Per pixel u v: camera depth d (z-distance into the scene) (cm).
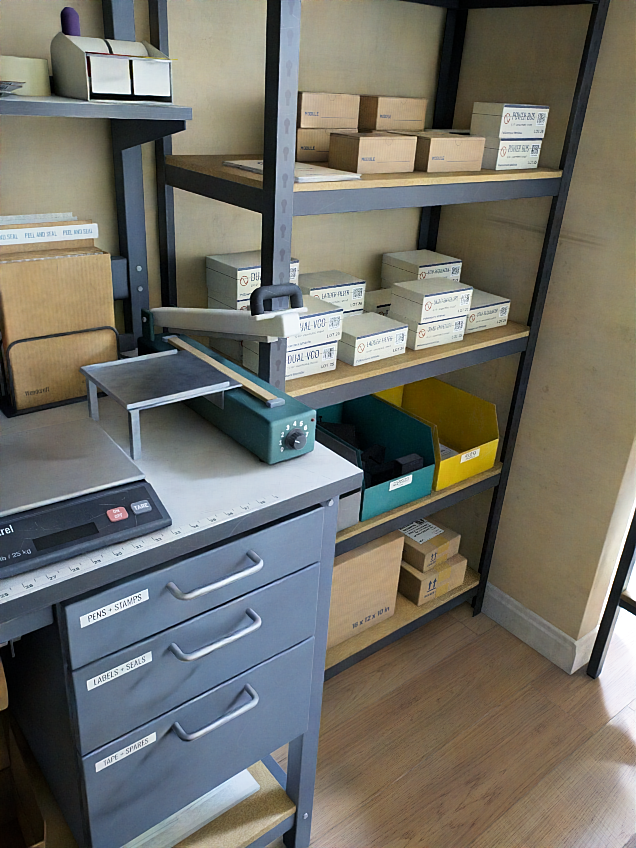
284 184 110.1
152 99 112.1
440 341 156.2
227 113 144.4
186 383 107.6
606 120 149.5
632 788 160.5
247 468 102.3
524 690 184.2
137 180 131.1
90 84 106.0
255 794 135.8
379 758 163.1
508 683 186.0
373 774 159.2
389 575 178.8
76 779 94.7
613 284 156.4
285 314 96.1
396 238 187.7
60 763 100.8
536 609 195.7
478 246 182.2
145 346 125.2
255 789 135.6
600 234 156.1
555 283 167.4
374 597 178.4
